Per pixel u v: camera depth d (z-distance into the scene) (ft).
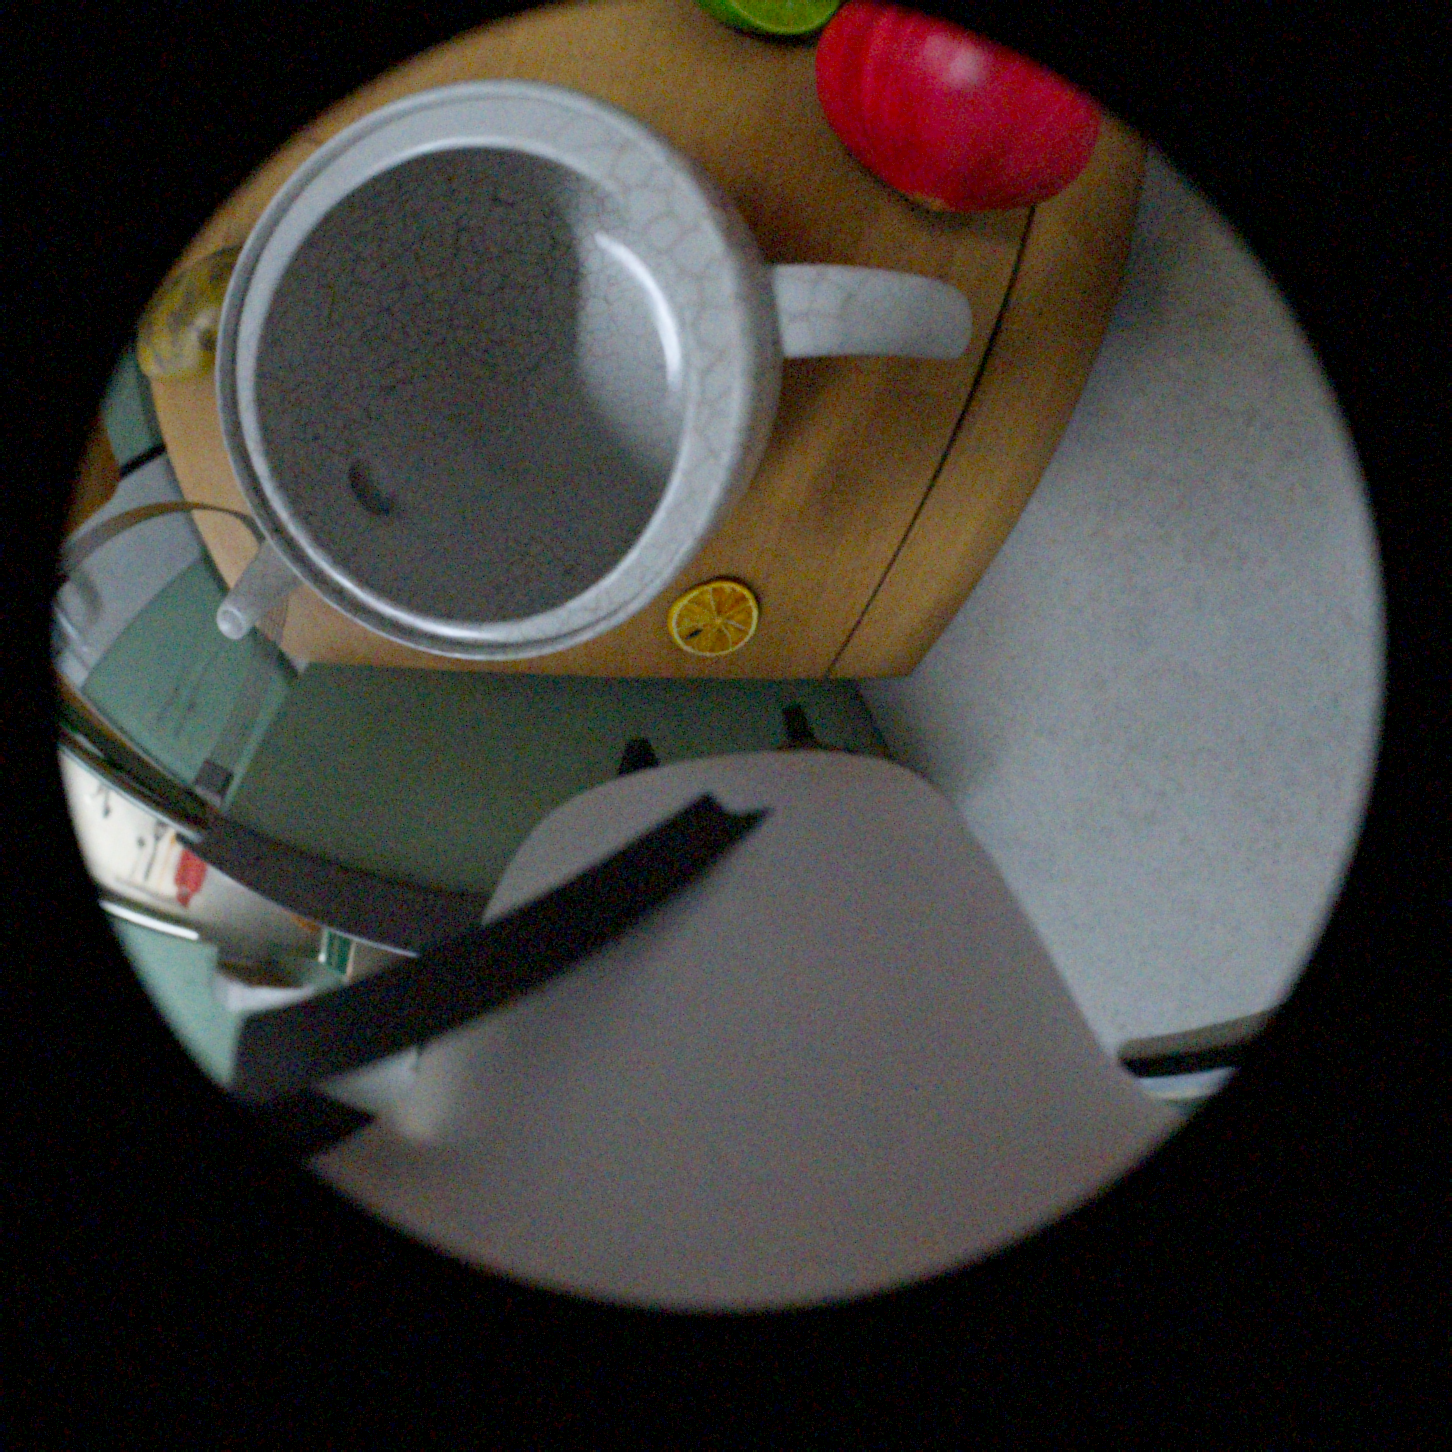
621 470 0.337
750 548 0.465
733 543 0.455
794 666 0.681
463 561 0.297
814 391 0.313
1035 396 0.296
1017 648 0.503
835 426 0.347
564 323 0.208
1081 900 0.272
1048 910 0.324
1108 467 0.278
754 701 0.905
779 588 0.527
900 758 0.816
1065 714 0.393
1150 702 0.243
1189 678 0.183
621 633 0.543
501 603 0.280
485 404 0.245
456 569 0.284
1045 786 0.410
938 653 0.714
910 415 0.337
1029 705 0.469
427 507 0.268
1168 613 0.217
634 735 0.753
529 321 0.196
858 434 0.356
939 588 0.580
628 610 0.187
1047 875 0.354
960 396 0.312
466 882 0.423
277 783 0.343
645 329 0.228
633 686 0.858
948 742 0.662
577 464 0.323
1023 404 0.309
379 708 0.597
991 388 0.298
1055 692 0.417
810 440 0.359
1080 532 0.356
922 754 0.739
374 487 0.216
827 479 0.400
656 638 0.564
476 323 0.179
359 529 0.180
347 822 0.390
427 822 0.471
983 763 0.559
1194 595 0.173
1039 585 0.451
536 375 0.240
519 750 0.651
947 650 0.686
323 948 0.346
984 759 0.558
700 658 0.618
